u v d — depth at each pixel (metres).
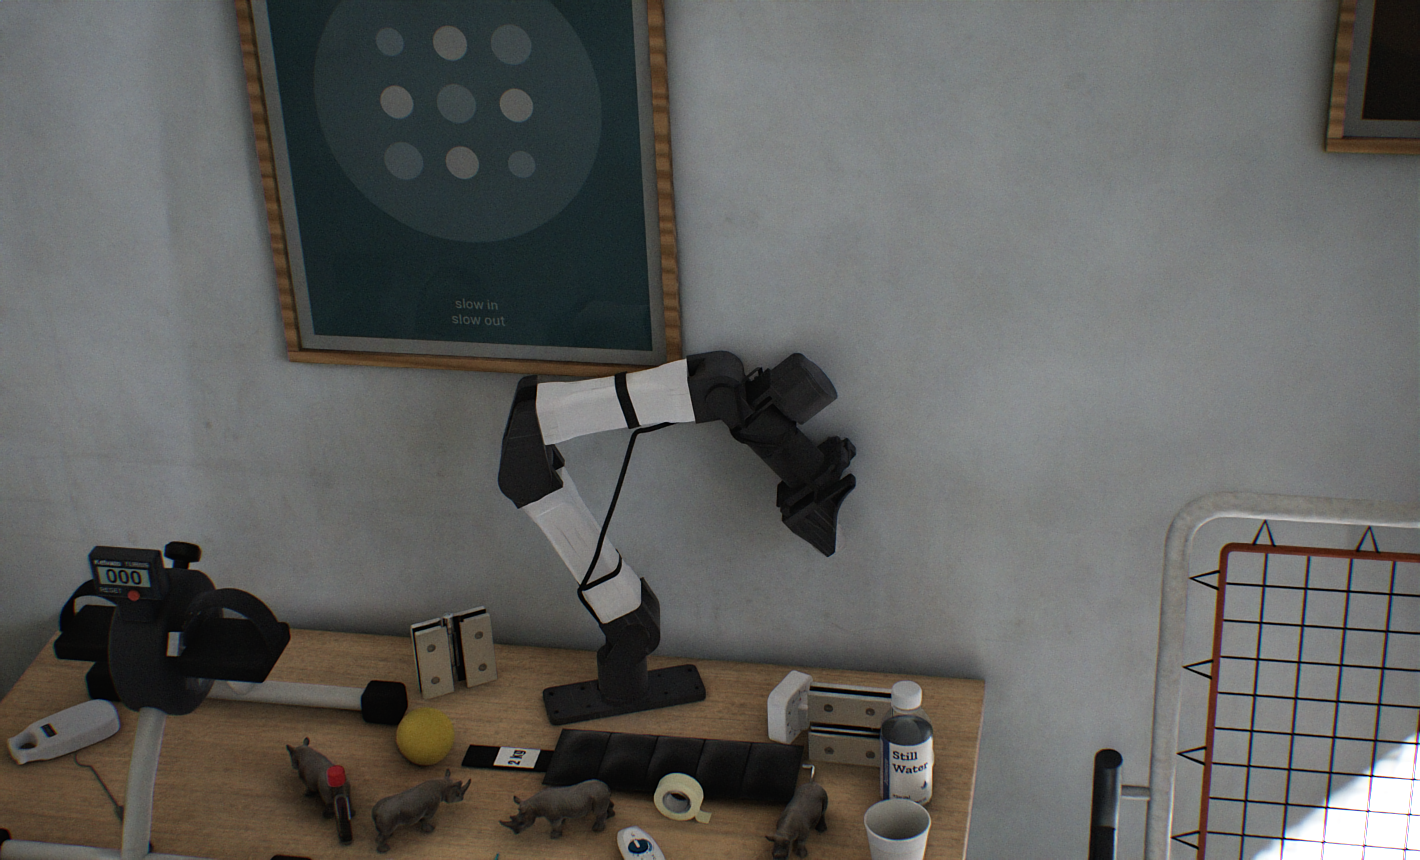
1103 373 2.488
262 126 2.517
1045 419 2.531
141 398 2.765
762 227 2.479
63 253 2.679
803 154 2.425
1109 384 2.493
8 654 3.024
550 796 2.453
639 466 2.671
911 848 2.324
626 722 2.663
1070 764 2.768
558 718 2.658
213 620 2.392
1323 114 2.290
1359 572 2.551
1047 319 2.468
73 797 2.578
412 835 2.488
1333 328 2.406
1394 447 2.463
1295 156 2.318
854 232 2.460
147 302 2.691
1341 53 2.235
